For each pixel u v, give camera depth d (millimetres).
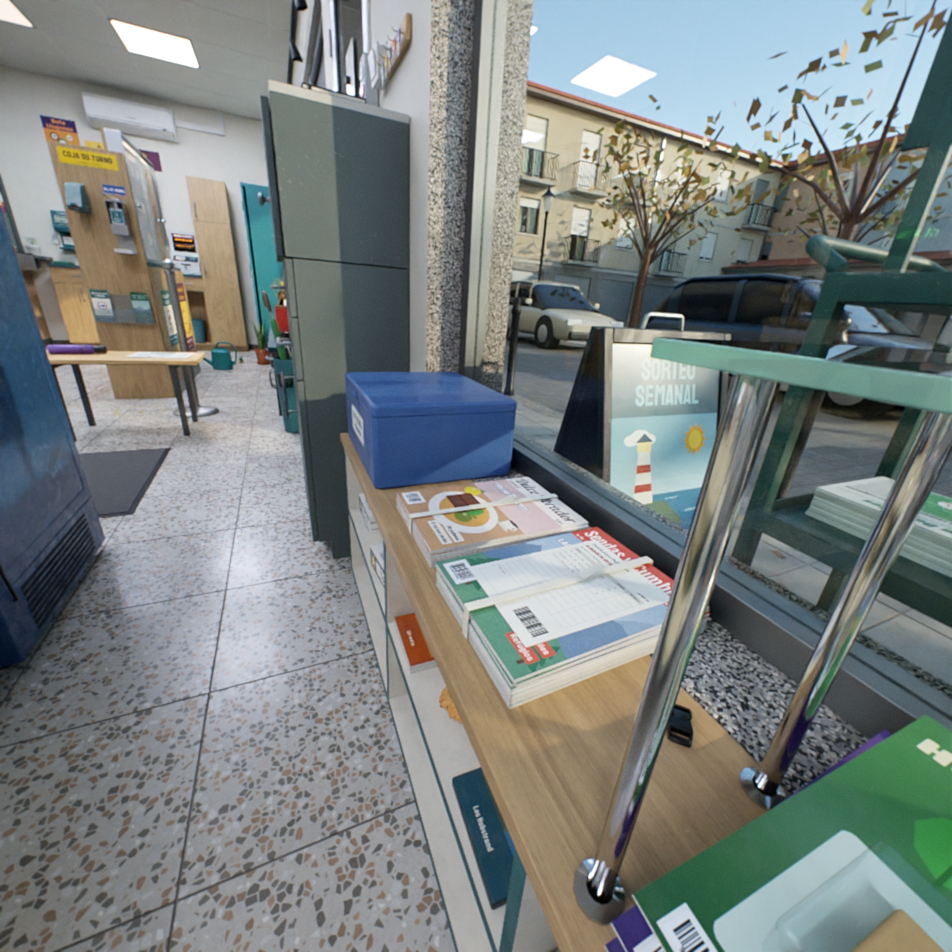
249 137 5372
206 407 3069
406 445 825
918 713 372
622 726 397
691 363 149
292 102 1007
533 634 446
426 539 624
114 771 812
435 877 696
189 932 618
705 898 229
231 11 3251
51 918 622
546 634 447
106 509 1701
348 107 1053
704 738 391
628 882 288
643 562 581
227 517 1720
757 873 241
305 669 1059
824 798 282
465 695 416
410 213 1194
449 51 961
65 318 5062
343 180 1104
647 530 652
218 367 4578
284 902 655
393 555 641
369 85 1349
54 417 1234
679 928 217
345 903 659
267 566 1438
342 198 1117
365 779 829
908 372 98
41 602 1077
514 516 710
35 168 4742
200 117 5126
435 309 1161
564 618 472
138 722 904
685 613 186
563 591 516
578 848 305
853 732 407
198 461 2233
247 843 721
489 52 951
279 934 623
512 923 366
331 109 1041
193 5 3209
